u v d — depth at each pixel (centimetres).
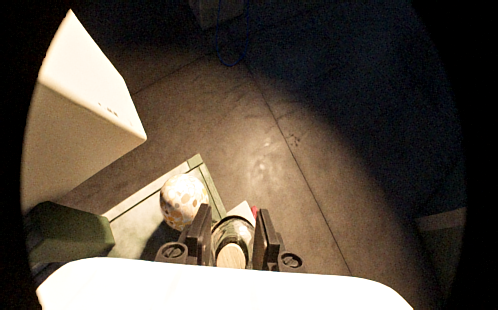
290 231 133.9
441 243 124.8
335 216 138.8
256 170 139.7
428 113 166.9
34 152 11.1
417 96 168.9
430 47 188.7
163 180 40.8
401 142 156.5
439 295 134.9
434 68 181.7
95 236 31.3
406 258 138.0
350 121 154.6
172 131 139.3
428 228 133.1
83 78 12.1
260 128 145.9
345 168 146.4
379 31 179.5
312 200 139.4
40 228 20.1
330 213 138.9
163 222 39.1
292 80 156.4
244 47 158.2
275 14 168.4
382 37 178.2
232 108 146.8
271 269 8.6
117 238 37.6
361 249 136.1
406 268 136.6
